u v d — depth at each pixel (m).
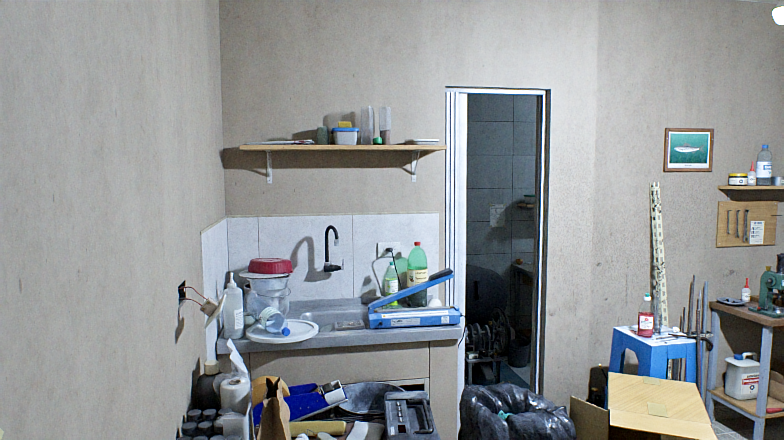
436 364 2.236
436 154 2.659
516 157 4.588
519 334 4.620
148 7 1.211
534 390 2.991
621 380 2.419
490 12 2.637
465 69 2.643
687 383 2.369
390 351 2.193
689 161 3.057
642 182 3.022
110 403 0.908
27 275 0.637
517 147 4.580
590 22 2.741
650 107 2.985
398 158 2.625
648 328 2.605
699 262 3.147
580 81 2.762
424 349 2.219
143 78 1.164
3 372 0.576
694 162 3.064
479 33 2.638
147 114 1.192
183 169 1.573
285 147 2.325
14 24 0.615
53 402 0.694
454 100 2.688
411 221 2.663
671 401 2.184
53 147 0.716
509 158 4.577
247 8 2.425
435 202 2.682
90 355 0.827
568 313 2.883
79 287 0.793
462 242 2.788
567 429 2.071
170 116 1.418
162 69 1.338
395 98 2.593
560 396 2.926
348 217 2.603
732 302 3.087
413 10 2.566
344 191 2.592
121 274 0.990
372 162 2.603
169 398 1.326
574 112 2.773
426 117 2.631
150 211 1.202
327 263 2.535
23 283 0.627
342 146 2.370
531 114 4.574
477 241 4.598
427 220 2.678
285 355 2.113
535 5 2.677
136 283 1.082
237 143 2.477
